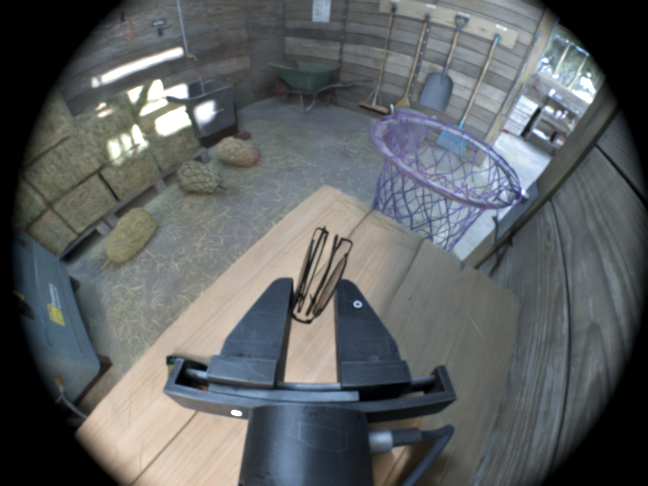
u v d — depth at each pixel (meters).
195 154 1.848
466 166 2.407
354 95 2.831
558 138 3.164
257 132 2.418
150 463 0.176
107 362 0.807
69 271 1.109
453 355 0.324
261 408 0.073
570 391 0.161
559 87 2.692
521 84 1.495
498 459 0.190
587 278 0.228
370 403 0.084
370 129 2.677
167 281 1.213
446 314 0.370
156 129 1.423
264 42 2.457
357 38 2.180
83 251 1.236
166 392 0.077
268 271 0.397
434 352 0.327
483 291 0.404
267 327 0.119
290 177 1.906
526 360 0.281
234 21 1.904
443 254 0.454
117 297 1.085
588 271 0.231
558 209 0.388
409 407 0.081
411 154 2.378
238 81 2.584
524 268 0.446
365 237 0.464
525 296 0.388
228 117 2.089
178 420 0.227
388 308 0.373
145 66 1.489
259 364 0.092
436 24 1.602
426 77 2.112
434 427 0.253
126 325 0.996
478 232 1.715
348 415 0.072
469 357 0.322
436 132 2.533
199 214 1.571
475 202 0.476
